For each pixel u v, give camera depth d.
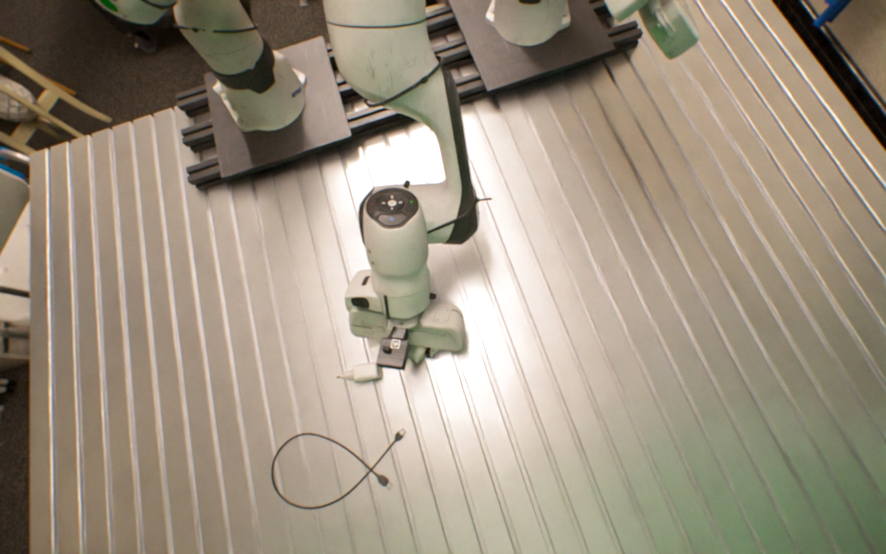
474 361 0.715
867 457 0.625
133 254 0.832
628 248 0.749
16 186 1.030
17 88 1.487
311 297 0.774
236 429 0.716
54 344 0.790
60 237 0.858
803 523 0.608
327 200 0.832
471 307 0.742
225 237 0.826
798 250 0.731
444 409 0.697
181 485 0.697
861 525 0.603
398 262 0.498
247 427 0.715
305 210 0.832
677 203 0.766
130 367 0.775
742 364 0.677
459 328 0.614
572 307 0.727
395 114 0.829
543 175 0.806
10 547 1.379
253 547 0.660
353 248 0.795
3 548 1.380
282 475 0.688
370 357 0.744
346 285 0.775
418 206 0.487
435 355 0.723
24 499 1.420
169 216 0.851
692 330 0.699
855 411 0.644
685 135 0.804
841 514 0.607
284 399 0.723
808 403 0.652
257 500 0.680
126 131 0.924
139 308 0.797
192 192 0.863
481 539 0.647
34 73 1.551
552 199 0.789
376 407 0.706
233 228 0.830
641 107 0.830
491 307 0.739
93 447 0.728
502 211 0.791
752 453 0.640
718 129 0.802
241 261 0.812
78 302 0.812
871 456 0.625
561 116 0.840
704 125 0.807
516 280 0.762
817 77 0.816
